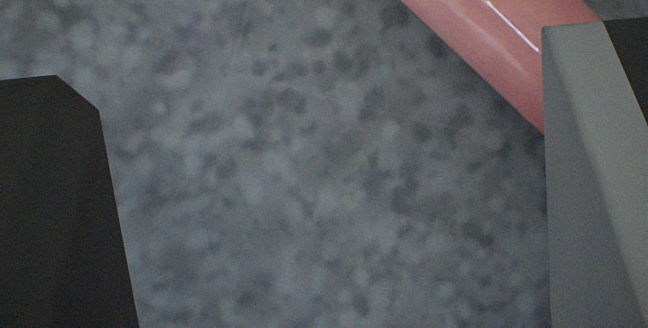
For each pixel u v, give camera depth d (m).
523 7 0.142
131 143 0.146
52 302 0.075
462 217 0.158
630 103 0.083
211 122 0.149
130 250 0.148
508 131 0.159
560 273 0.096
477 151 0.158
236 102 0.149
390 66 0.154
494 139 0.158
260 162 0.151
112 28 0.145
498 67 0.145
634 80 0.085
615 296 0.074
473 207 0.158
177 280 0.149
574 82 0.086
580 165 0.082
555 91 0.090
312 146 0.152
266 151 0.151
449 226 0.158
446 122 0.156
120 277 0.095
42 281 0.076
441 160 0.157
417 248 0.157
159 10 0.146
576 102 0.084
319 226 0.153
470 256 0.159
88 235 0.086
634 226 0.072
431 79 0.155
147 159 0.147
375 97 0.154
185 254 0.149
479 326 0.160
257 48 0.149
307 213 0.153
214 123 0.149
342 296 0.155
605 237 0.075
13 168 0.083
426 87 0.155
